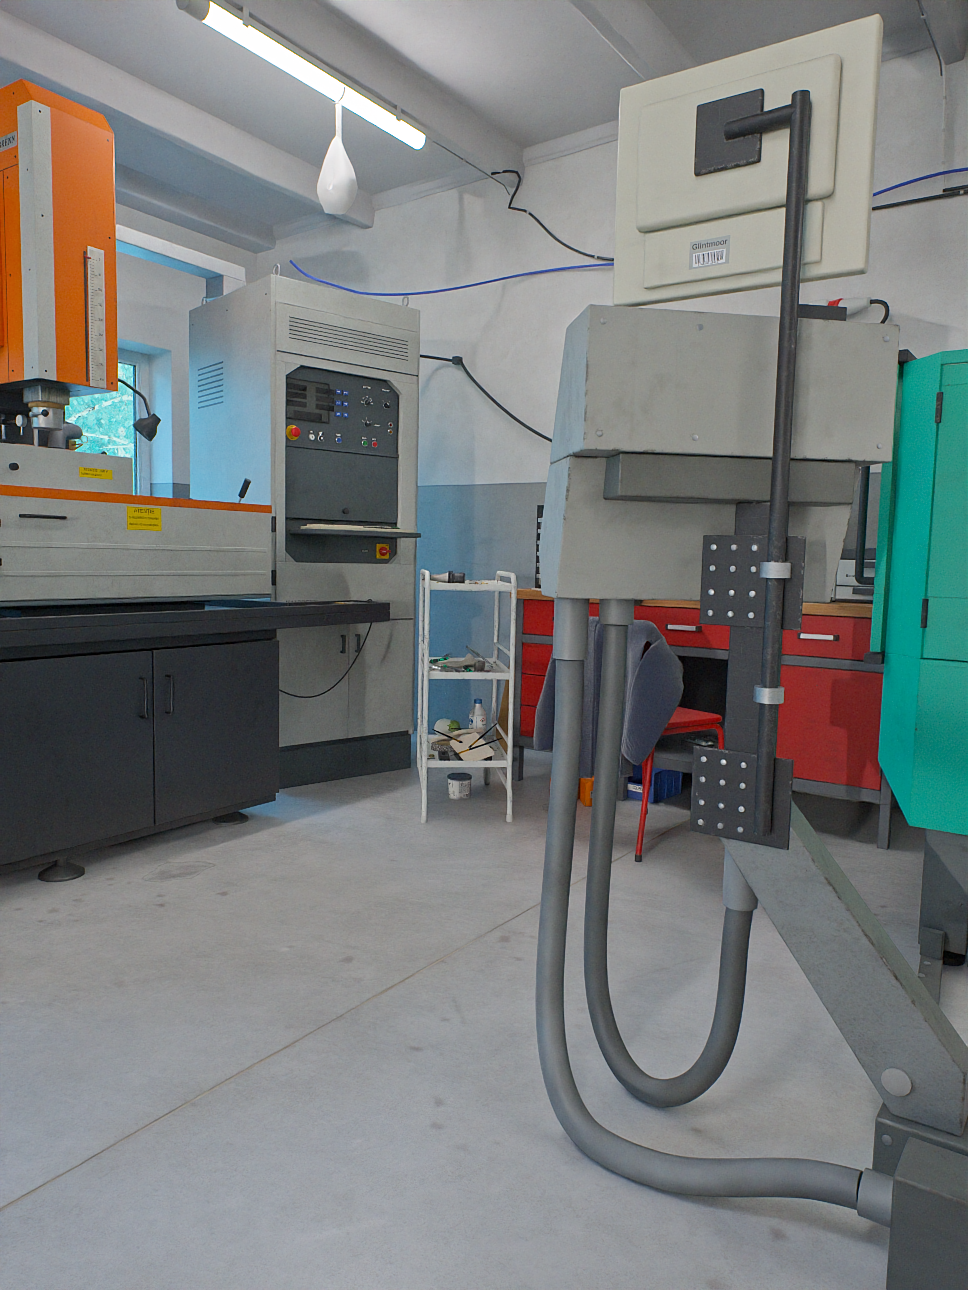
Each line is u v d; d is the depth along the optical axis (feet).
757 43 11.846
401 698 13.800
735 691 5.080
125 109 12.663
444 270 16.015
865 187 4.606
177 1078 5.710
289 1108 5.430
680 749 12.680
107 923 8.030
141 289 16.538
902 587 7.514
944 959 7.597
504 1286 4.148
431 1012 6.604
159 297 16.850
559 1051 5.353
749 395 4.819
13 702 8.489
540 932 5.588
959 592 7.096
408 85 12.539
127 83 12.607
